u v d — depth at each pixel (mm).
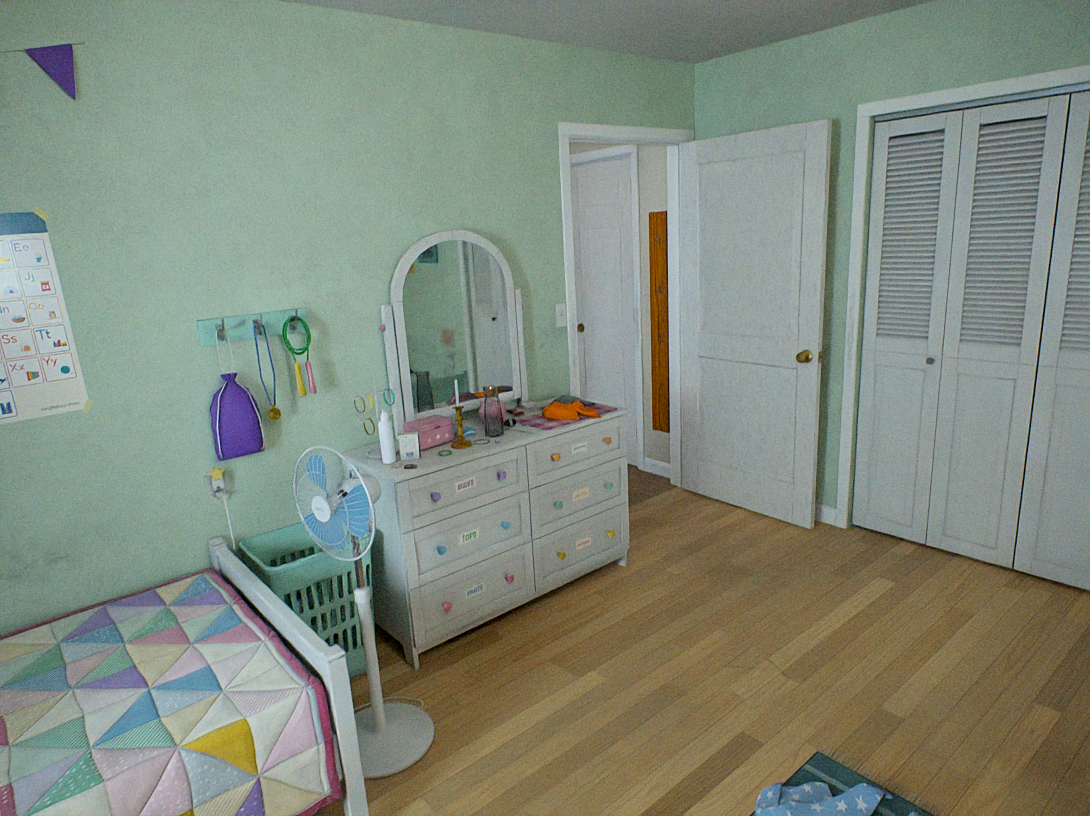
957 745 2193
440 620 2760
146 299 2339
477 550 2825
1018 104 2819
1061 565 3045
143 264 2318
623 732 2336
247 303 2548
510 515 2908
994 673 2518
